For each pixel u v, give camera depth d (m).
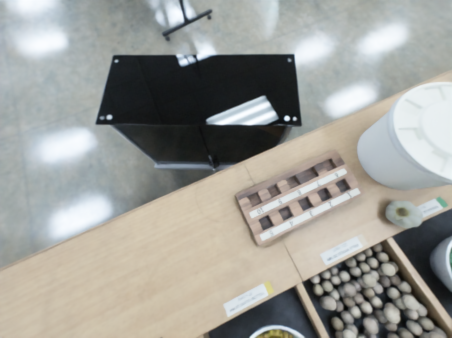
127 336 0.344
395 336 0.348
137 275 0.372
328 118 1.462
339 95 1.519
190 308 0.353
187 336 0.341
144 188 1.345
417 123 0.320
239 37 1.737
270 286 0.359
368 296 0.365
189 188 0.420
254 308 0.382
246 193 0.395
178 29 1.726
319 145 0.440
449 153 0.300
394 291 0.367
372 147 0.380
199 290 0.361
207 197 0.413
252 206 0.398
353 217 0.391
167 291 0.362
